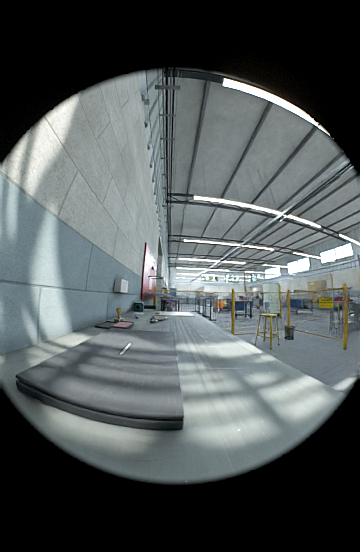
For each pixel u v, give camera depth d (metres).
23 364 0.128
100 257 0.541
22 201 0.162
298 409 0.087
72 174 0.286
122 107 0.411
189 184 3.924
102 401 0.097
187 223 6.632
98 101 0.250
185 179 3.812
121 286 0.715
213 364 0.237
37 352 0.179
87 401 0.092
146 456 0.059
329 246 5.997
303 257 8.317
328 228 4.744
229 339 0.395
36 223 0.211
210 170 3.371
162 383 0.145
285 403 0.103
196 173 3.537
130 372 0.163
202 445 0.071
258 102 1.310
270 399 0.117
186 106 1.654
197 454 0.062
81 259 0.406
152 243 2.079
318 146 1.683
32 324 0.208
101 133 0.349
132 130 0.620
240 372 0.197
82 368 0.148
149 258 1.672
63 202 0.283
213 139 2.381
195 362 0.248
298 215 4.593
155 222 2.255
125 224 0.818
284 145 2.059
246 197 4.323
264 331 2.374
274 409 0.099
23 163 0.135
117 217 0.678
